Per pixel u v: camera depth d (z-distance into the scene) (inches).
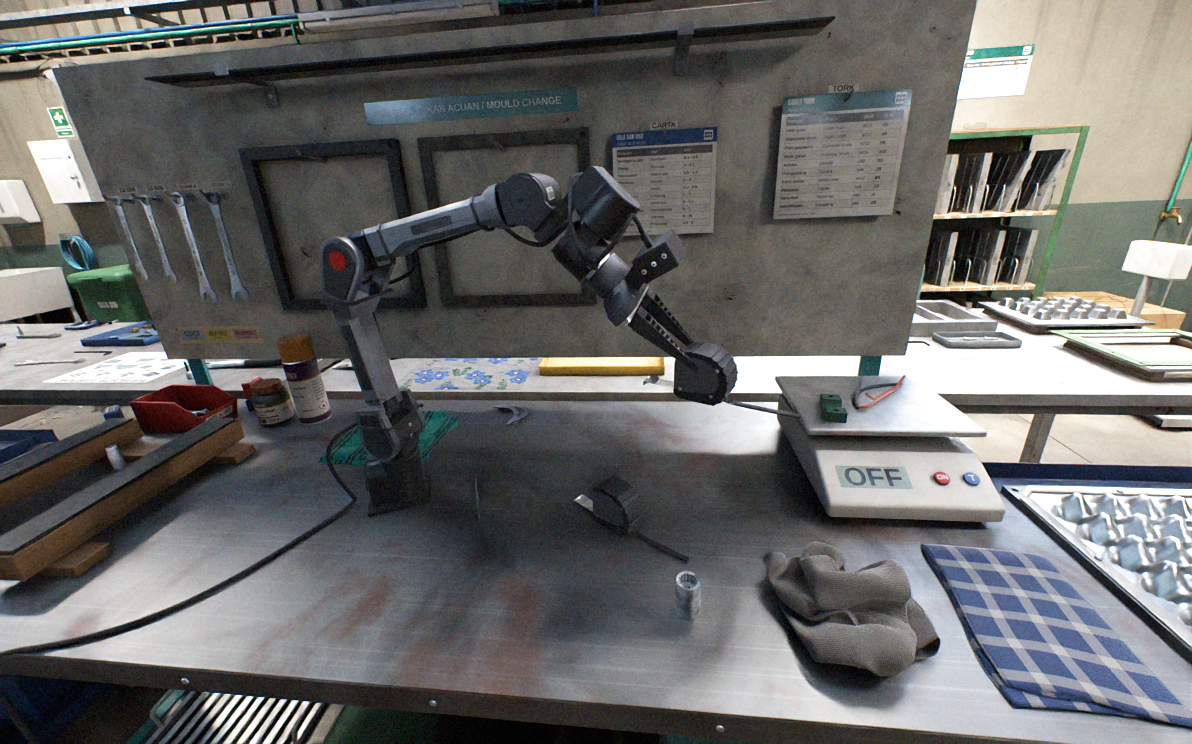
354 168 37.53
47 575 26.18
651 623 21.64
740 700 18.30
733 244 36.38
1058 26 109.84
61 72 37.38
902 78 31.35
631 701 18.46
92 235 157.52
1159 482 33.52
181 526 29.69
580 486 31.58
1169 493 30.20
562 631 21.47
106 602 24.30
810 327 38.02
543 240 22.69
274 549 27.35
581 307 39.58
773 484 30.78
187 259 42.08
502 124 35.13
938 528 26.37
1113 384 41.74
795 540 26.04
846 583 20.49
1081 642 19.59
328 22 110.71
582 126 34.57
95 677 21.75
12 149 149.71
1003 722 17.15
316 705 43.42
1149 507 28.71
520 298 39.45
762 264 36.67
